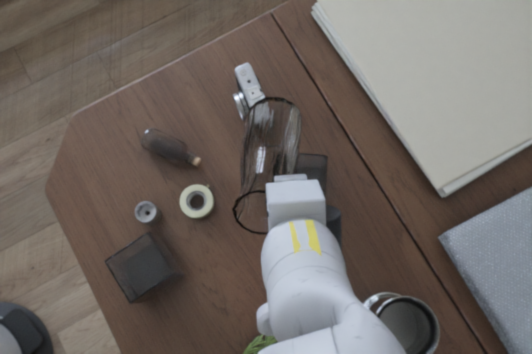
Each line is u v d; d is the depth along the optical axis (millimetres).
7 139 1726
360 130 925
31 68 1779
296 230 474
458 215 889
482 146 885
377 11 943
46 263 1636
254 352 838
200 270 879
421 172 906
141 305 869
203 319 862
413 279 868
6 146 1722
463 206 892
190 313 864
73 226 900
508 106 899
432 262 873
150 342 856
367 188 902
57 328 1593
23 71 1778
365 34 934
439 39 929
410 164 910
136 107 944
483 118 896
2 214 1673
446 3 943
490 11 938
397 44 929
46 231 1658
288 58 958
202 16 1809
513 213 840
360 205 896
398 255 877
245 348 851
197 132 931
